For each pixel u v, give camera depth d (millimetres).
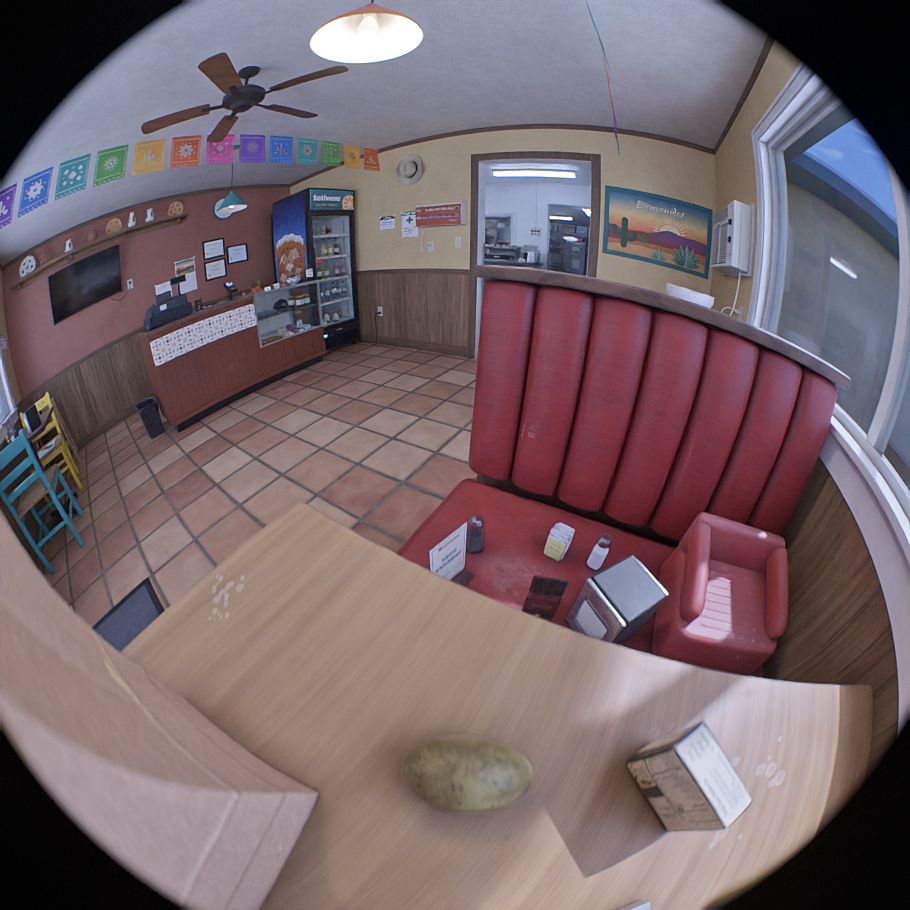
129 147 582
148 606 902
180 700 170
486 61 866
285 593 334
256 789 90
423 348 3657
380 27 289
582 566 713
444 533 810
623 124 1374
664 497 719
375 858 103
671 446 657
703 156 1231
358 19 236
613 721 211
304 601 329
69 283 1221
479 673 270
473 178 2357
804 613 368
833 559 328
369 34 283
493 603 338
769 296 894
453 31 563
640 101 937
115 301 1929
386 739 210
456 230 2750
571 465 813
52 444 1172
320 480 1708
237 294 3418
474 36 606
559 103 1308
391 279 3388
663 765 125
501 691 253
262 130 1392
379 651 287
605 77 794
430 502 1585
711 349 537
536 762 189
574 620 567
